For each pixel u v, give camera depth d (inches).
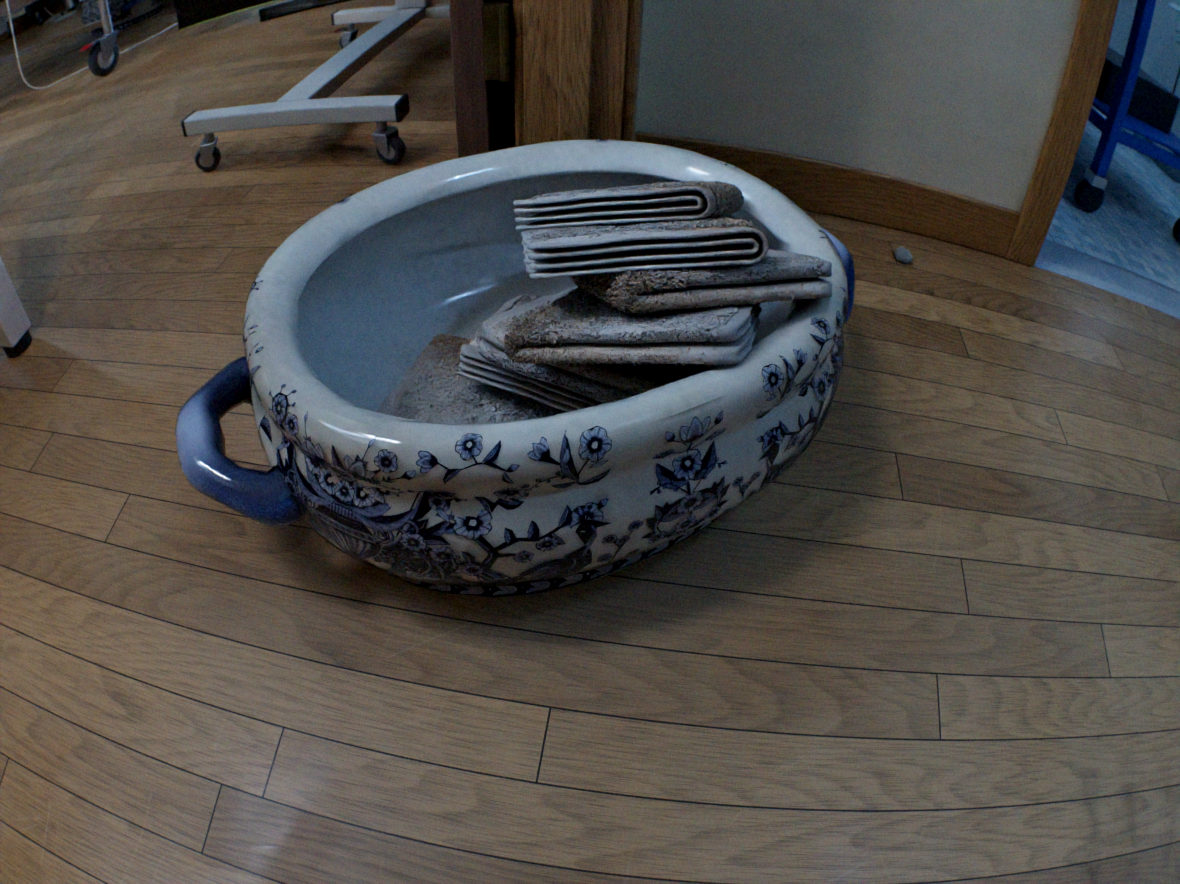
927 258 34.18
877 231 35.50
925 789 17.40
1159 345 31.44
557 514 16.78
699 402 16.28
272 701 19.13
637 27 24.24
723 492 18.48
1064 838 15.70
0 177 45.91
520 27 24.87
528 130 28.43
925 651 20.24
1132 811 15.74
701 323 16.60
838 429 26.04
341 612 21.09
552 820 17.34
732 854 16.65
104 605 20.72
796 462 24.99
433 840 16.88
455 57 25.81
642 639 20.74
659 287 17.05
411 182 22.82
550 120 27.92
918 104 30.01
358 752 18.34
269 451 18.30
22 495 23.50
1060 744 17.75
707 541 22.89
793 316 18.78
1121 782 16.50
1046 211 31.76
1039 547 22.60
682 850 16.78
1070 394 27.99
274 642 20.34
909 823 16.80
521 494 16.38
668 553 22.60
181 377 27.59
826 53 29.26
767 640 20.67
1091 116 37.42
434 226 25.97
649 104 33.60
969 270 33.84
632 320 17.58
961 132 30.45
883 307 31.03
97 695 18.65
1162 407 27.92
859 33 27.92
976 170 31.88
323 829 16.86
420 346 26.58
